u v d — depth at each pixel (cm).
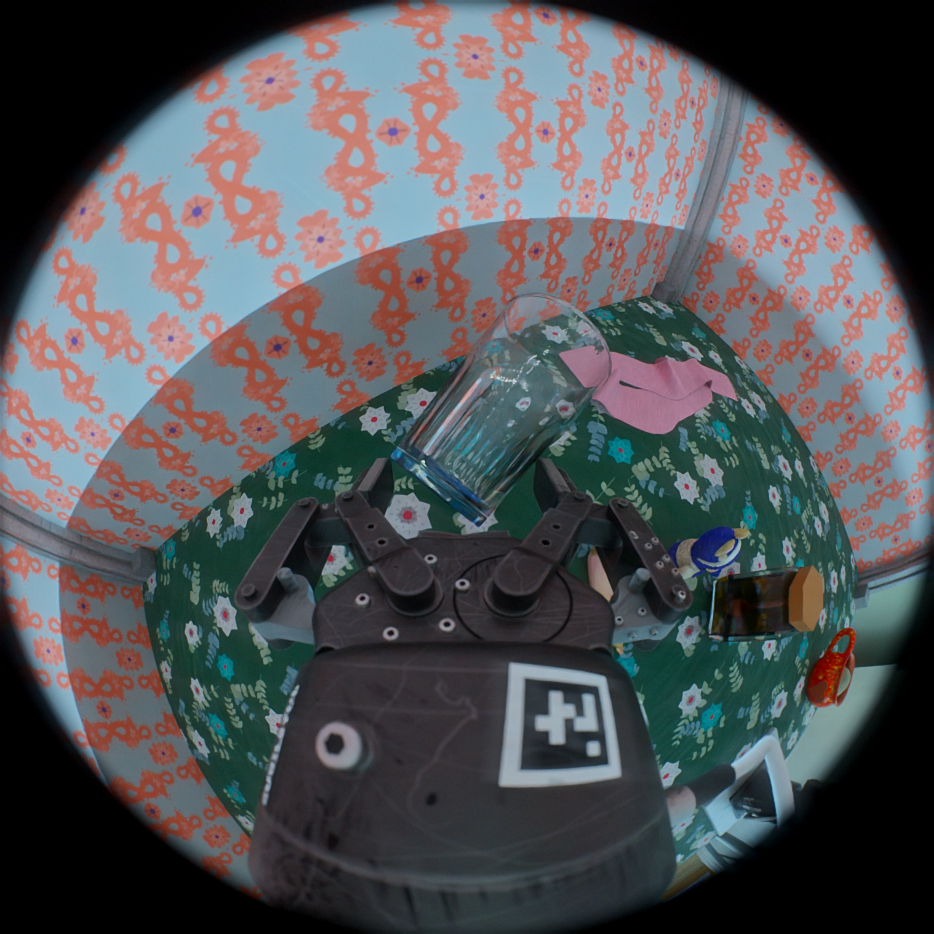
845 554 15.8
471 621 6.1
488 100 8.1
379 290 21.9
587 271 31.4
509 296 30.2
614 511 9.9
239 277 13.3
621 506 10.0
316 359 24.3
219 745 14.1
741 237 20.0
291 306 18.3
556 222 22.5
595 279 33.5
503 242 23.0
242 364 19.4
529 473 28.0
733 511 24.1
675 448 28.2
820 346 16.3
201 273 10.8
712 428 29.1
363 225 15.7
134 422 13.9
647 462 27.7
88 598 10.6
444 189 15.6
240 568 25.0
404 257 20.2
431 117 8.9
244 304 15.4
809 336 17.9
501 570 6.6
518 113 9.6
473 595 6.9
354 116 6.9
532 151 13.7
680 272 35.6
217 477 26.7
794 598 9.5
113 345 8.2
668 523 24.6
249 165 6.6
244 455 27.4
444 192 15.9
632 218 24.2
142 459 16.8
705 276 33.0
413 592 5.9
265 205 10.0
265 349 19.9
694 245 28.6
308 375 25.2
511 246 23.8
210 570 24.8
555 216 21.7
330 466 29.7
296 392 25.9
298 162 8.5
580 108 8.8
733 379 33.0
